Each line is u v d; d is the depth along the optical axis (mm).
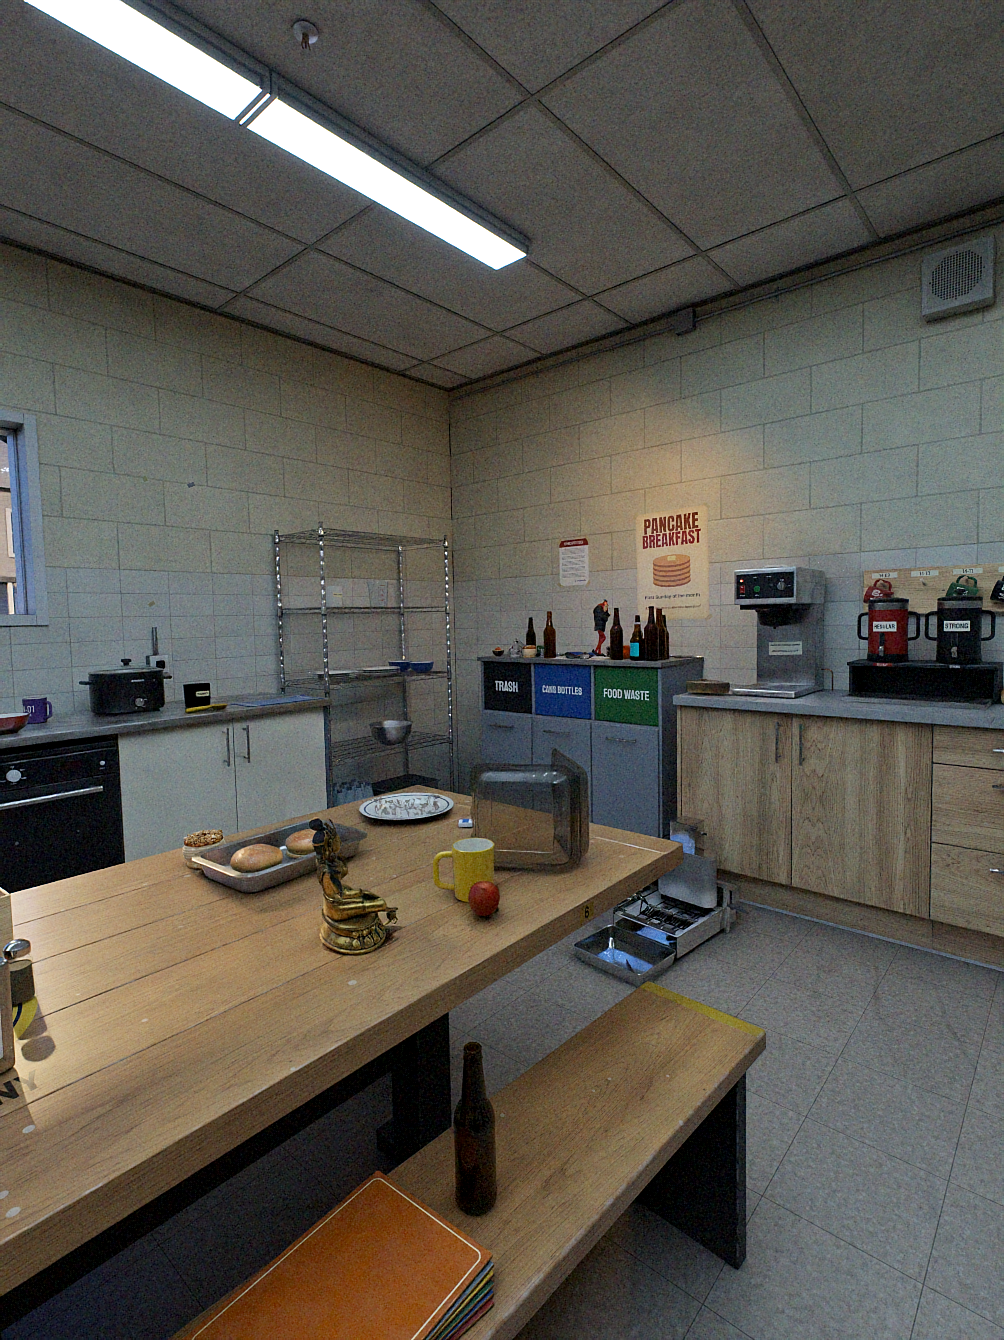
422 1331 765
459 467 4694
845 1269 1316
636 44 1903
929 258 2743
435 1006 964
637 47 1913
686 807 3074
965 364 2768
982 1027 2064
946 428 2824
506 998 2274
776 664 3161
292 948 1089
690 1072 1229
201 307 3410
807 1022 2107
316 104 2069
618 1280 1303
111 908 1259
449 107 2121
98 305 3056
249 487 3622
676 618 3680
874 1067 1894
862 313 3005
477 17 1805
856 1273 1308
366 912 1089
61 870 2460
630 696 3373
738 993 2275
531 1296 839
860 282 3001
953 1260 1330
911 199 2647
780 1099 1777
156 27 1740
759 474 3342
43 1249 603
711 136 2276
